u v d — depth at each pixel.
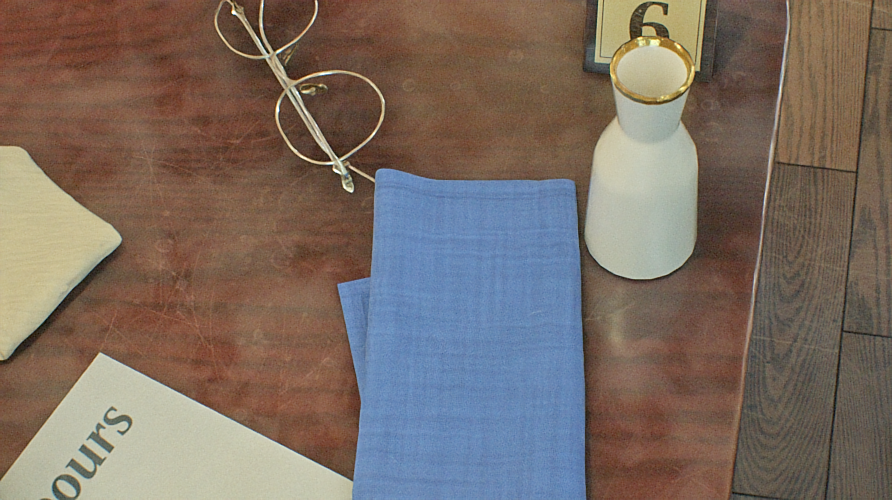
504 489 0.939
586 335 0.998
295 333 1.002
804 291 1.766
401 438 0.961
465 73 1.080
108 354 0.998
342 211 1.038
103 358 0.989
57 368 0.995
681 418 0.974
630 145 0.953
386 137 1.061
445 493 0.937
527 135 1.059
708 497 0.952
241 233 1.032
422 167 1.050
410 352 0.984
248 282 1.018
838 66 1.888
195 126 1.067
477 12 1.101
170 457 0.961
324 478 0.954
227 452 0.962
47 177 1.044
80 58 1.091
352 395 0.984
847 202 1.812
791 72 1.886
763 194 1.038
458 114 1.067
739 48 1.085
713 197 1.037
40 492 0.953
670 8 1.048
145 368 0.994
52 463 0.961
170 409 0.974
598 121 1.063
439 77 1.079
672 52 0.936
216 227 1.035
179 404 0.975
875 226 1.799
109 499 0.951
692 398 0.979
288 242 1.029
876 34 1.906
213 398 0.985
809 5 1.925
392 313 0.992
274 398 0.984
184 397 0.977
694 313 1.003
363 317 1.004
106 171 1.054
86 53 1.093
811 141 1.846
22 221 1.032
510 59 1.084
